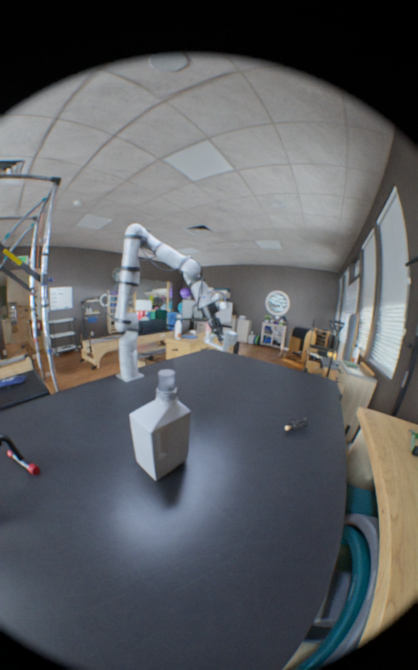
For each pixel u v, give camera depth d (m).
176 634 0.079
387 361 1.107
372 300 1.579
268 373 1.125
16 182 0.662
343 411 1.413
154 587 0.159
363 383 1.242
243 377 1.036
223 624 0.096
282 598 0.124
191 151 0.959
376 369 1.234
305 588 0.129
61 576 0.130
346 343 1.981
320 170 0.806
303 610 0.088
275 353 5.169
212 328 0.725
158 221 2.776
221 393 0.834
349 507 0.410
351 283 2.534
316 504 0.299
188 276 0.710
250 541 0.245
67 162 0.770
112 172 1.182
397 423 0.406
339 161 0.552
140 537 0.248
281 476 0.395
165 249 0.668
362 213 1.140
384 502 0.181
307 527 0.250
